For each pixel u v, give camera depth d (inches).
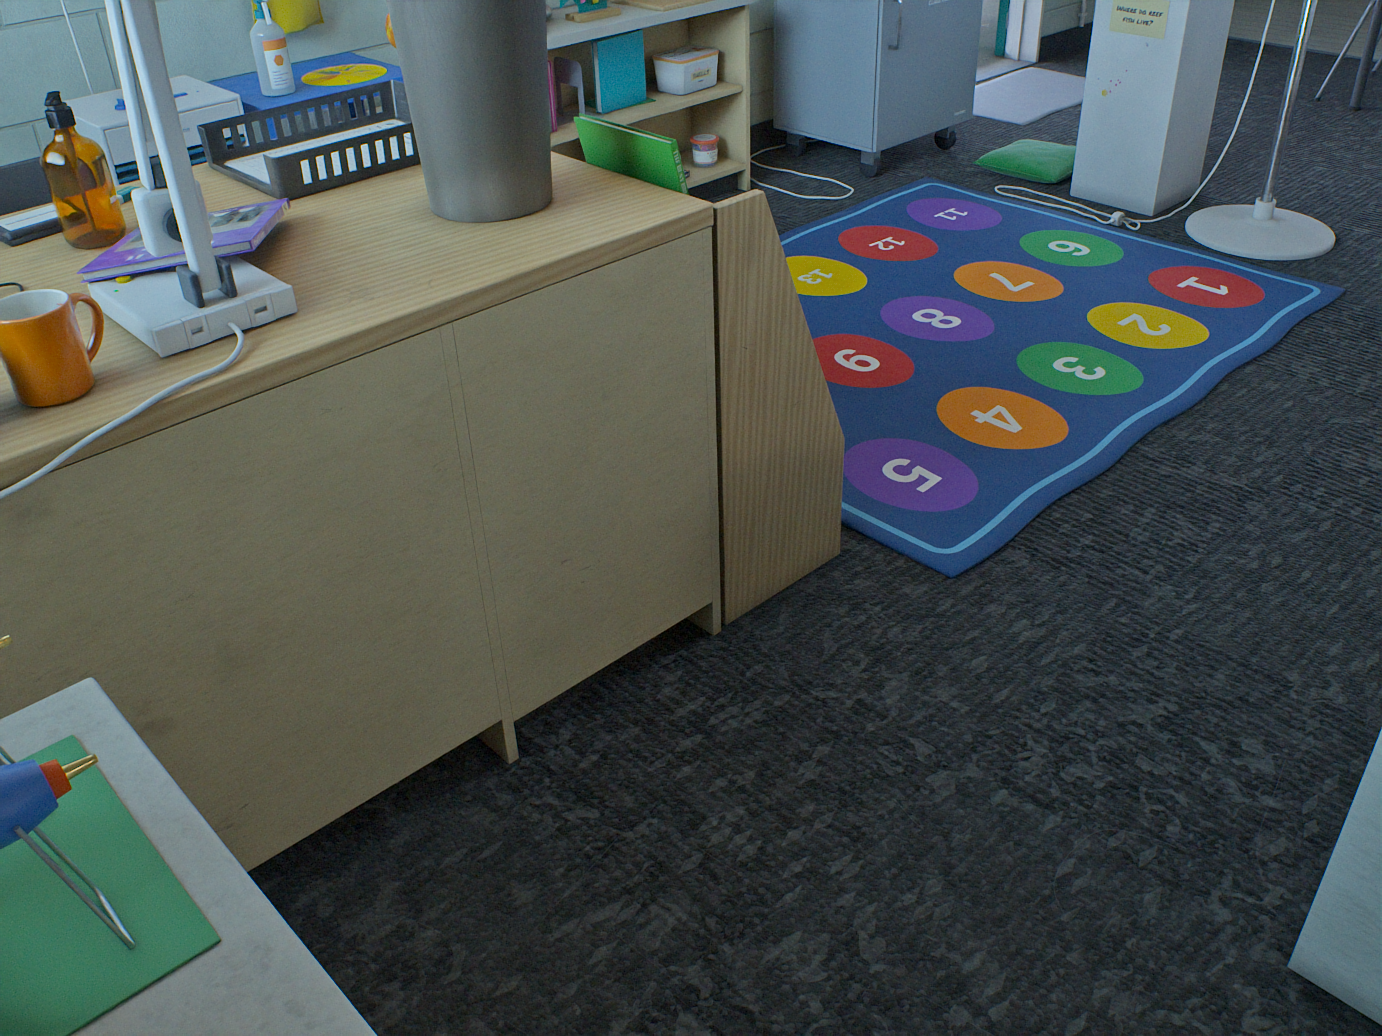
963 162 158.90
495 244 59.82
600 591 69.54
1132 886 61.10
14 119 101.84
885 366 109.88
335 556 55.69
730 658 77.09
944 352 111.86
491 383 58.06
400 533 57.80
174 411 47.53
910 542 86.39
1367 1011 54.31
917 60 148.85
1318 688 72.74
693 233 63.45
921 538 86.75
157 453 47.72
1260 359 109.12
